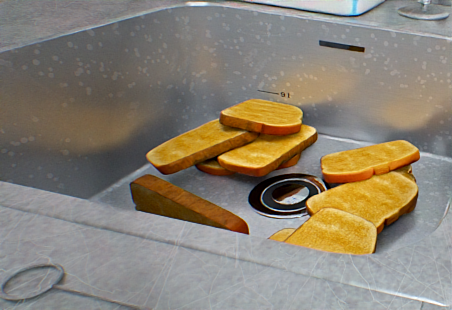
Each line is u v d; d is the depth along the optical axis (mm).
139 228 197
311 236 400
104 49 446
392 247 446
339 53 544
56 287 166
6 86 368
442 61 521
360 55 540
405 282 184
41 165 409
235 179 521
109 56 453
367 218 442
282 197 495
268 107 568
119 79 470
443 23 554
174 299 168
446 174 570
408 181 501
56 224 196
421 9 578
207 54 573
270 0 545
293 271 184
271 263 186
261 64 579
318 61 557
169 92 541
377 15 560
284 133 510
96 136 458
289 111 571
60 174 429
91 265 178
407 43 517
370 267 189
